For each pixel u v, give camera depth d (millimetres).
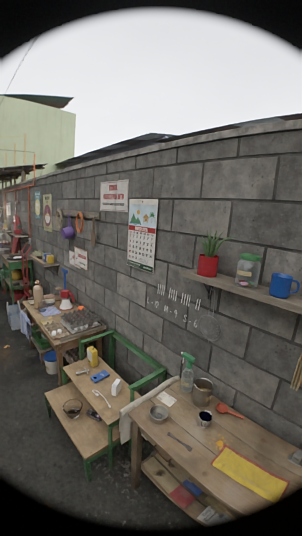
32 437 1573
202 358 1363
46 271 3368
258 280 1060
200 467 869
